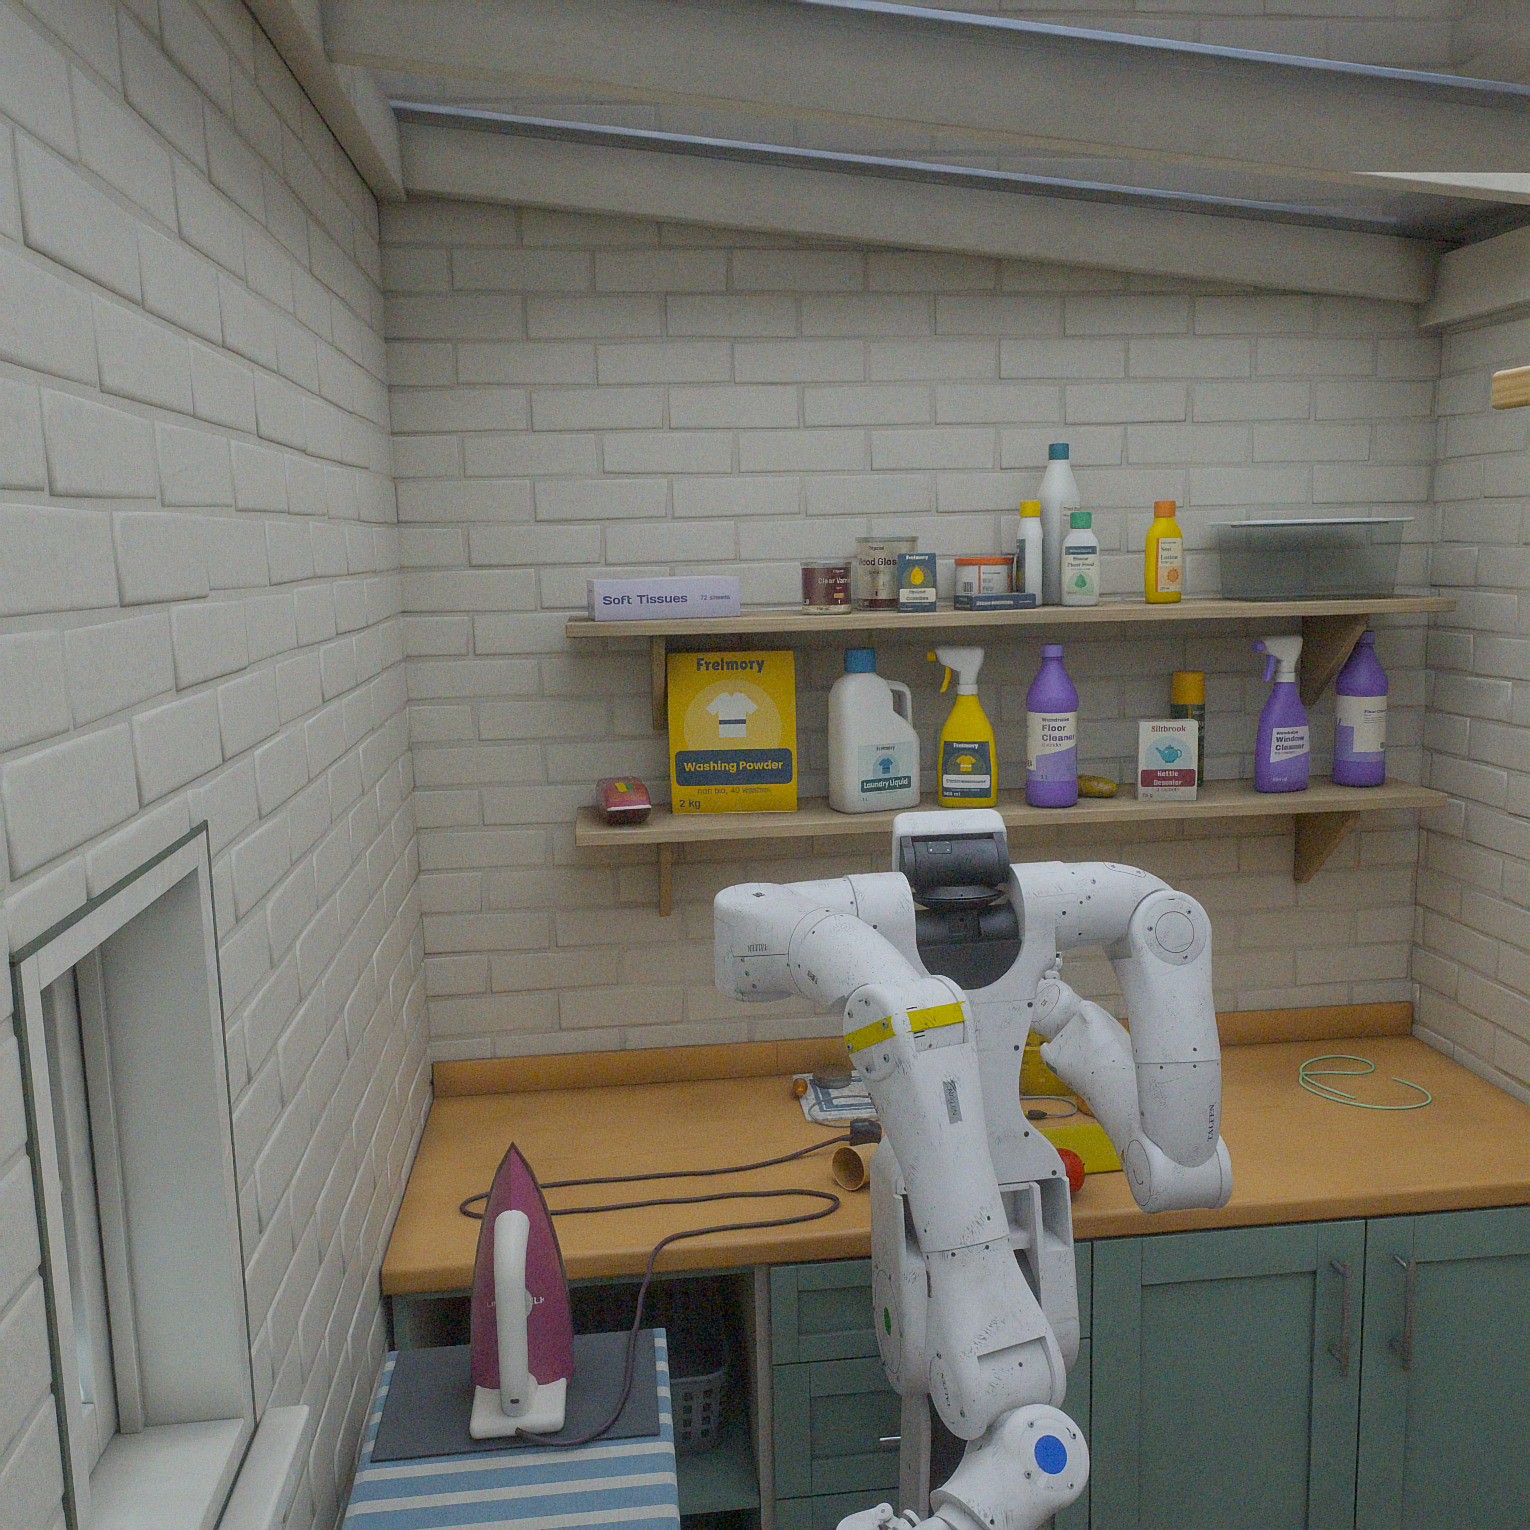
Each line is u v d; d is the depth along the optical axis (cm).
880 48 165.1
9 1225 77.4
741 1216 199.3
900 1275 153.8
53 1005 110.0
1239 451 246.6
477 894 242.0
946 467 240.9
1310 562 251.0
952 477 241.1
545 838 242.2
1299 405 246.5
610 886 244.6
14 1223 78.1
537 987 245.5
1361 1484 209.5
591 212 225.8
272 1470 118.6
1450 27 240.0
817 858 248.1
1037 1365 121.0
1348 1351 201.1
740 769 231.7
